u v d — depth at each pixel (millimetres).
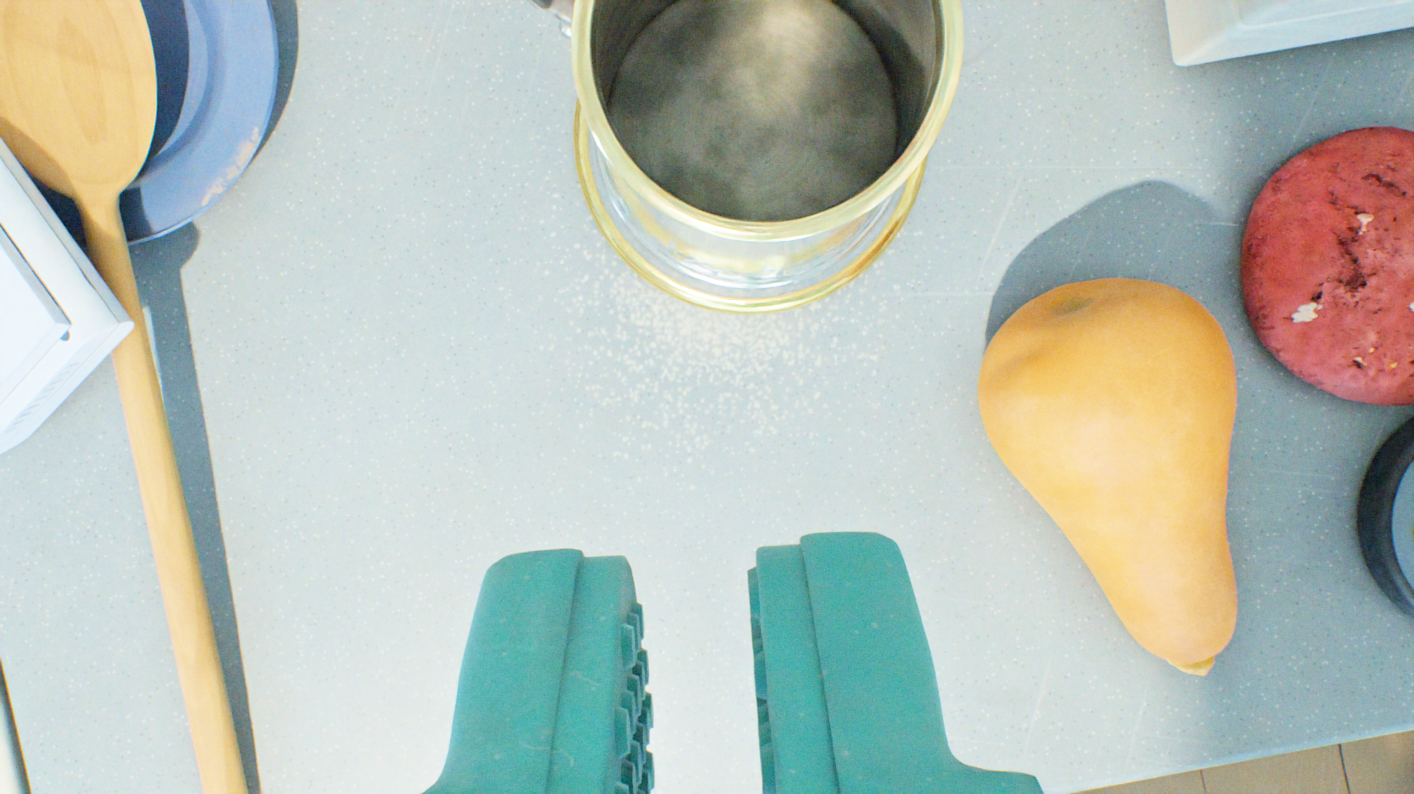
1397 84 390
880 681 76
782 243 308
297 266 404
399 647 409
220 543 409
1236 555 398
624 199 356
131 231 391
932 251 397
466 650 84
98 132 379
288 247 404
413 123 400
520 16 398
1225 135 392
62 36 376
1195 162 393
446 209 401
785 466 402
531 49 398
